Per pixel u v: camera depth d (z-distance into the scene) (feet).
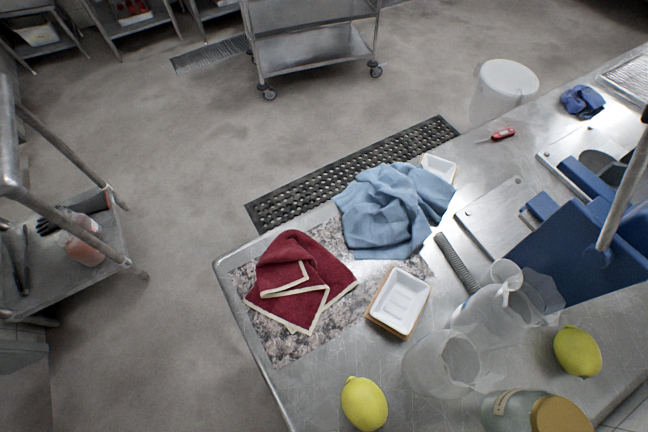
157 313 4.955
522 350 1.968
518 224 2.386
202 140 6.817
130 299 5.064
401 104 7.347
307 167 6.407
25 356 4.348
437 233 2.329
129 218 5.847
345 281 2.161
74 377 4.459
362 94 7.519
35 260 4.538
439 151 2.810
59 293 4.280
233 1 8.592
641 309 2.090
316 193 6.055
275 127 6.975
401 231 2.267
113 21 8.201
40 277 4.401
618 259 1.395
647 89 3.269
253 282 2.214
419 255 2.310
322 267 2.203
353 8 6.507
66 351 4.641
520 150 2.829
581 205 1.467
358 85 7.692
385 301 2.070
